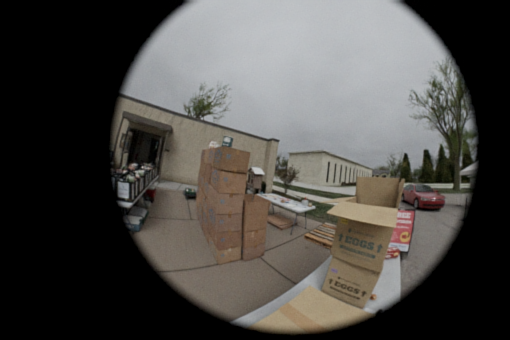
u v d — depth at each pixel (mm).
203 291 597
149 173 1698
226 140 1555
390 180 712
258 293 834
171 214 1868
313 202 6818
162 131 4029
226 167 1438
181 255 965
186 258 964
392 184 694
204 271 901
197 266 928
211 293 619
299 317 174
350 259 493
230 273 1051
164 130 4027
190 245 1274
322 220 3916
